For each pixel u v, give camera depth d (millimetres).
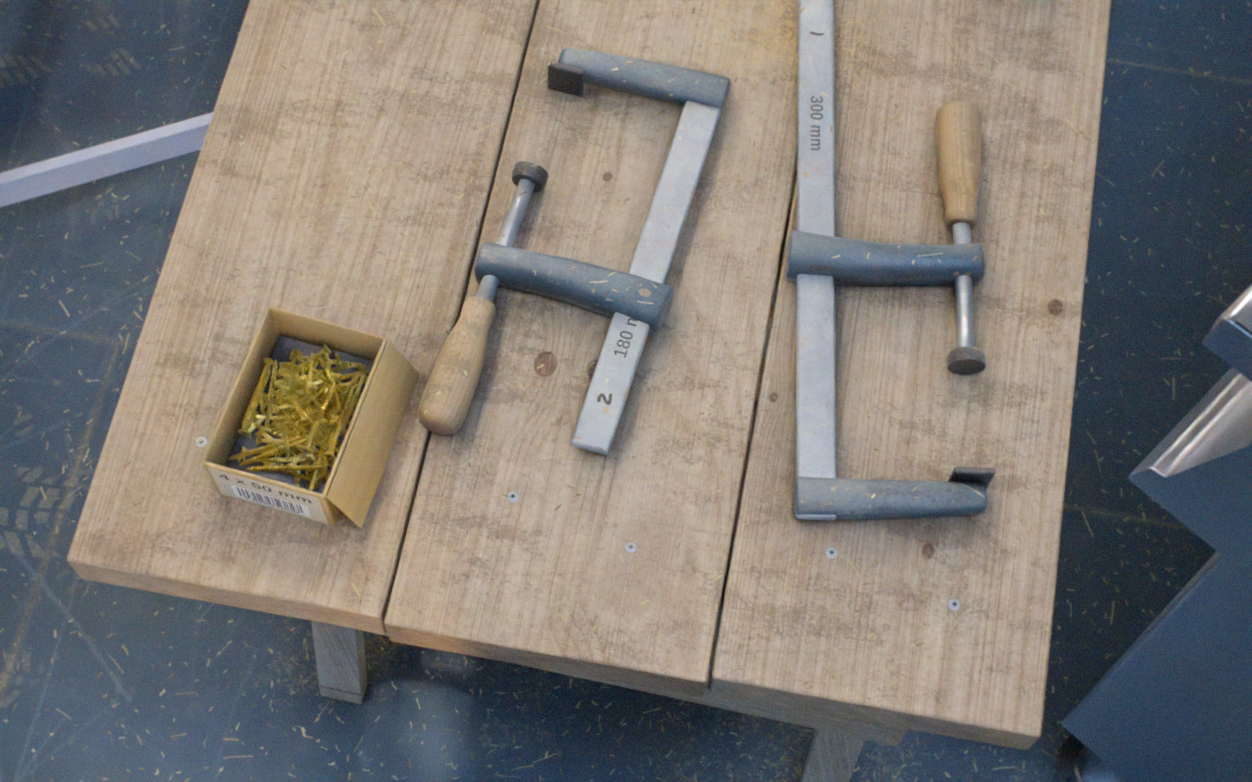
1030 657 1145
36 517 1997
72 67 2234
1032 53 1329
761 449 1200
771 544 1173
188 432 1200
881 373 1223
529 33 1339
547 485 1188
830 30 1313
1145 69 2252
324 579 1160
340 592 1157
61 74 2230
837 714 1161
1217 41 2270
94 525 1173
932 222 1271
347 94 1308
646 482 1190
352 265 1252
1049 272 1256
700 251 1259
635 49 1326
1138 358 2092
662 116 1303
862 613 1155
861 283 1241
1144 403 2069
